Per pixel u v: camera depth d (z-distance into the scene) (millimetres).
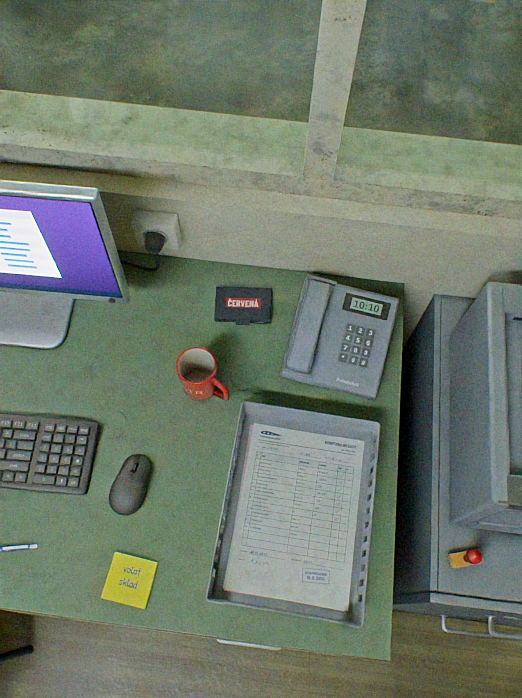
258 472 1155
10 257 1055
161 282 1320
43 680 1676
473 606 1107
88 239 990
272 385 1231
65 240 997
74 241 998
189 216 1208
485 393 1032
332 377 1214
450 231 1148
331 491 1142
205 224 1226
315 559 1095
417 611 1577
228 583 1076
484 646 1726
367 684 1684
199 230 1249
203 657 1704
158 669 1691
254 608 1057
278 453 1170
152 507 1133
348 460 1166
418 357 1434
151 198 1169
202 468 1163
